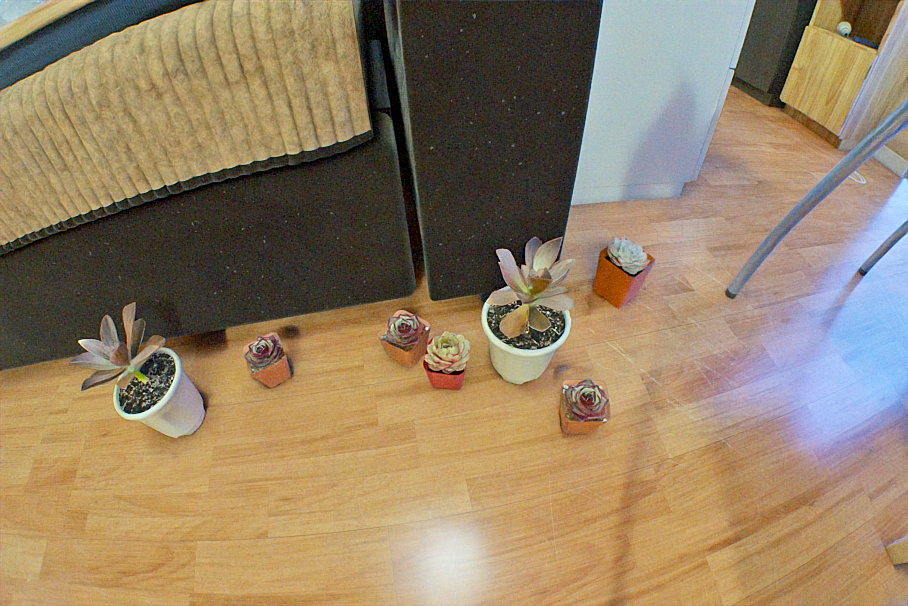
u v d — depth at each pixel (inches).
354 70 12.39
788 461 16.21
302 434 18.92
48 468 16.78
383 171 15.69
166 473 17.26
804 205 16.21
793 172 36.23
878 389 18.06
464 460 17.91
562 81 13.45
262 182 14.84
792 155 39.35
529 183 16.95
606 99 23.95
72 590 12.65
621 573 14.06
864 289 23.86
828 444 16.40
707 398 19.12
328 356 22.03
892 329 21.03
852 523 13.45
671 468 16.87
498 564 14.77
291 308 20.66
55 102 9.22
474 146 15.13
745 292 24.05
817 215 30.57
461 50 12.08
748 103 51.65
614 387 20.01
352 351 22.21
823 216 30.51
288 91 11.81
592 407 16.74
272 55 10.74
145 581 13.58
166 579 13.79
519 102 13.93
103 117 10.24
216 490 16.84
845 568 12.18
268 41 10.33
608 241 27.73
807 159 39.00
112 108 10.23
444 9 10.90
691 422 18.32
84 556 13.87
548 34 11.98
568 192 17.66
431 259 19.41
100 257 15.22
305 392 20.52
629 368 20.71
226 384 20.90
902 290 23.63
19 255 13.59
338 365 21.62
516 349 17.17
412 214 30.52
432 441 18.59
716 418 18.31
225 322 20.42
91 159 11.23
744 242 27.62
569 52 12.58
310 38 10.72
